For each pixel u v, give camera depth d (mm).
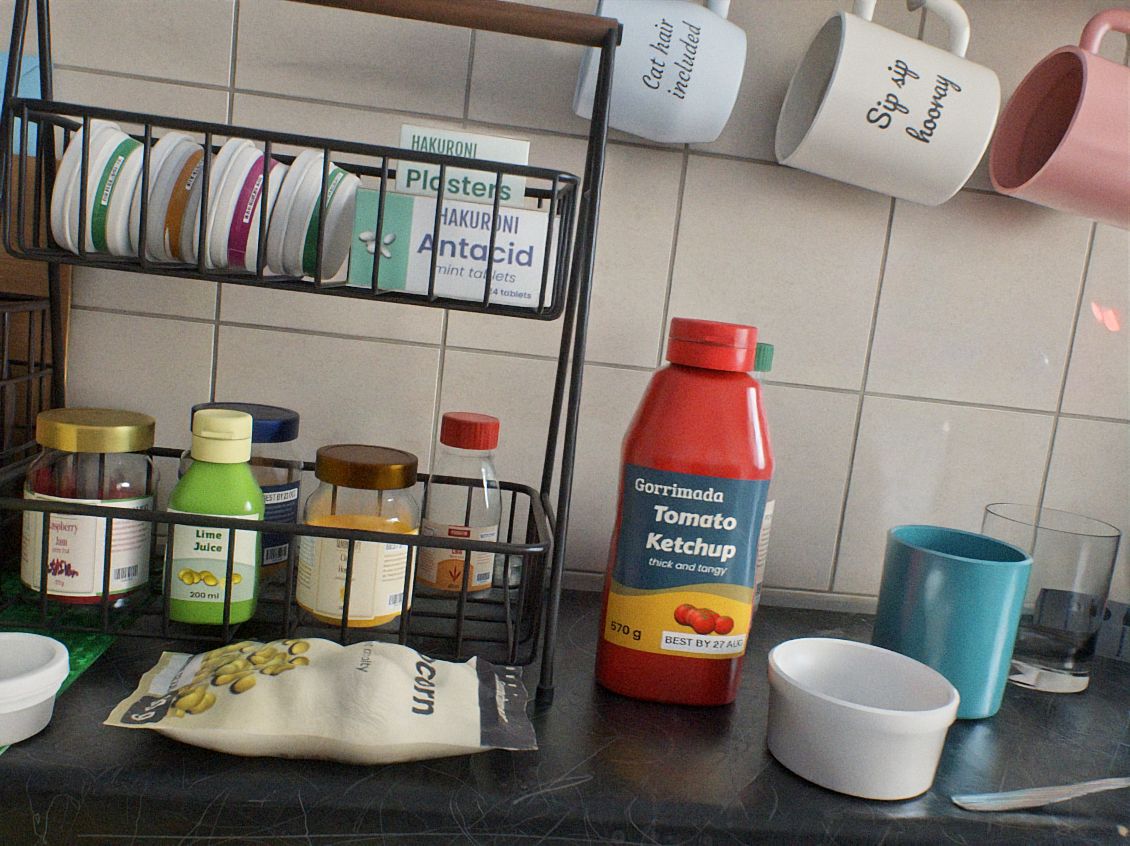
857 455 722
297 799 406
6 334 550
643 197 677
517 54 654
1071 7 684
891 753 444
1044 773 501
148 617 566
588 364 693
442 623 611
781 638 658
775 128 678
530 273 511
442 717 429
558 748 466
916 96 578
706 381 510
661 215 680
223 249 515
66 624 539
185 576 507
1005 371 722
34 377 585
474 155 558
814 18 668
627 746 477
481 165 485
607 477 707
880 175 609
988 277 710
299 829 407
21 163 466
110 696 465
